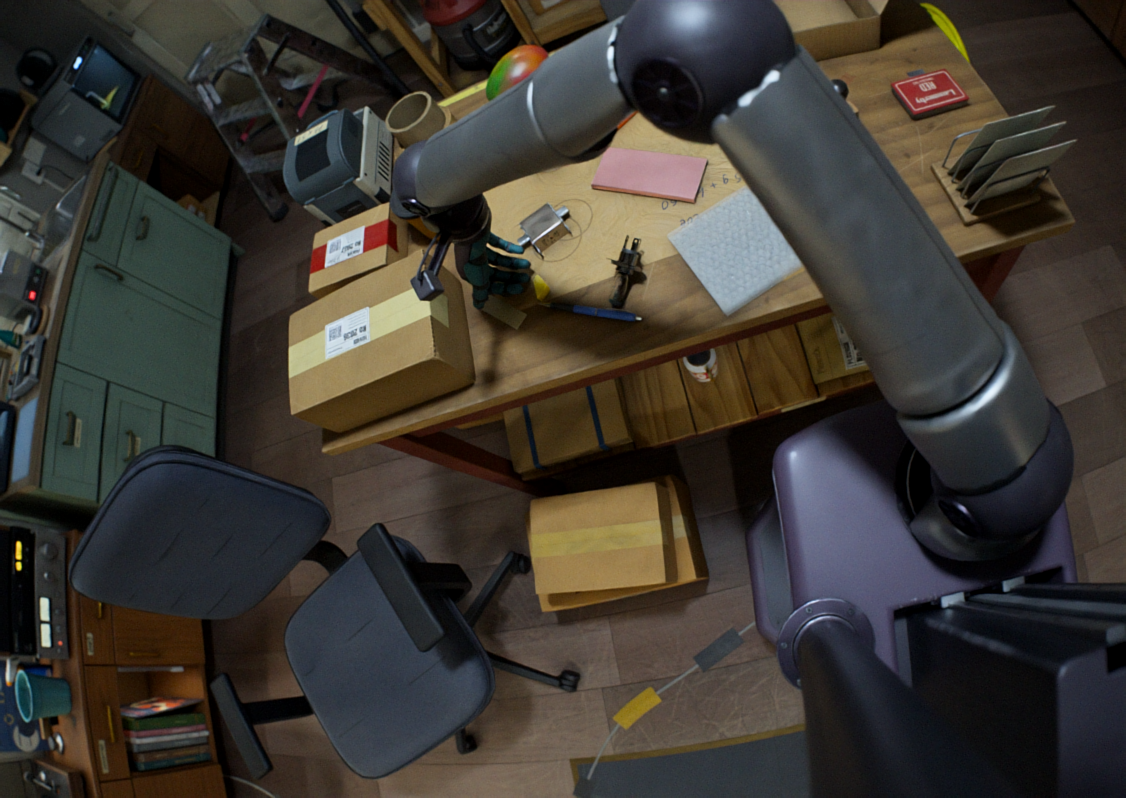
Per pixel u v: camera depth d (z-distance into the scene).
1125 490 1.058
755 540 1.167
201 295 2.155
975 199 0.586
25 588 1.239
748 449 1.473
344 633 1.196
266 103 1.836
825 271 0.303
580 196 0.814
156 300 1.910
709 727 1.298
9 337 1.484
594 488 1.588
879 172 0.270
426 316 0.714
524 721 1.460
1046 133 0.469
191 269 2.124
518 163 0.412
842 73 0.726
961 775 0.088
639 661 1.411
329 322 0.775
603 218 0.790
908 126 0.669
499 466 1.267
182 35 2.104
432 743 1.071
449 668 1.084
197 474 0.844
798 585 0.494
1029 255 1.312
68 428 1.407
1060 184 1.314
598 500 1.191
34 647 1.206
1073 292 1.237
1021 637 0.238
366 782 1.554
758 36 0.242
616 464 1.586
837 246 0.287
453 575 1.146
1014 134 0.520
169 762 1.463
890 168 0.277
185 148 2.355
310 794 1.605
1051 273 1.275
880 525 0.479
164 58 2.173
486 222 0.639
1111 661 0.282
